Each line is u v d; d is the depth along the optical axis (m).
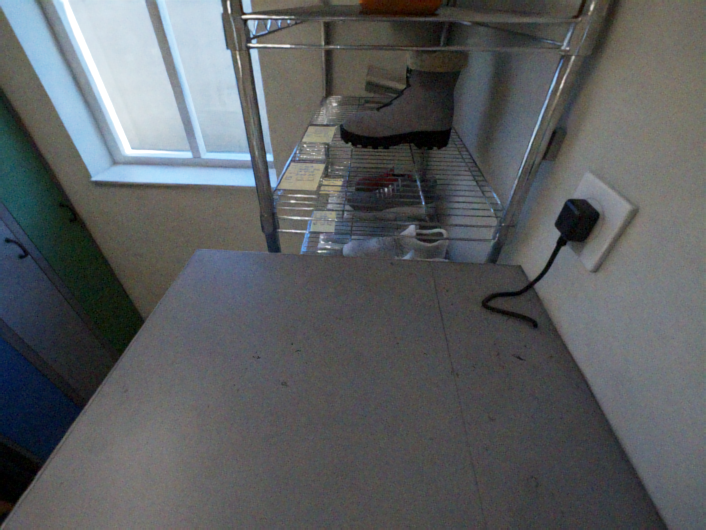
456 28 0.988
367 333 0.405
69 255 1.601
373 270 0.499
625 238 0.315
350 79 1.164
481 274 0.493
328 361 0.374
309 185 0.615
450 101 0.712
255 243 1.685
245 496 0.272
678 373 0.257
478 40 0.779
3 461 1.255
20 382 1.396
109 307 1.874
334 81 1.172
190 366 0.368
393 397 0.340
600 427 0.317
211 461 0.292
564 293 0.405
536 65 0.501
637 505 0.268
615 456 0.297
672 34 0.276
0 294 1.302
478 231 0.716
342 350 0.385
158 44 1.291
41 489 0.275
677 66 0.270
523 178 0.458
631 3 0.322
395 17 0.351
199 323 0.416
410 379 0.356
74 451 0.298
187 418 0.322
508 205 0.493
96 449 0.300
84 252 1.687
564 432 0.313
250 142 0.453
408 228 0.794
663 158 0.279
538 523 0.259
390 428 0.316
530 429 0.315
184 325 0.414
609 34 0.350
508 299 0.452
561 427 0.317
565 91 0.383
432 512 0.264
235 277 0.485
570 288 0.394
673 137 0.271
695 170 0.251
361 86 1.176
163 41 1.283
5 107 1.287
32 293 1.429
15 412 1.381
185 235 1.686
